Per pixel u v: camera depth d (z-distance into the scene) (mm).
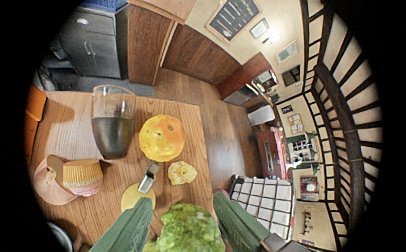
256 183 1293
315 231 1081
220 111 2149
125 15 410
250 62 1478
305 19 494
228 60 1544
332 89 1098
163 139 105
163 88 1388
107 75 781
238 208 58
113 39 452
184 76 1753
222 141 1908
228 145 1996
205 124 1743
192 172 216
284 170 2261
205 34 996
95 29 293
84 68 529
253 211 998
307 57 1159
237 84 1806
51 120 61
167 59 1333
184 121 257
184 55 1330
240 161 2132
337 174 1578
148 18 412
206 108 1880
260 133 2320
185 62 1488
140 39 566
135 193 104
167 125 113
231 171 1847
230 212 55
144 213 51
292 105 3277
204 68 1710
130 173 146
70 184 50
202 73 1847
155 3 305
